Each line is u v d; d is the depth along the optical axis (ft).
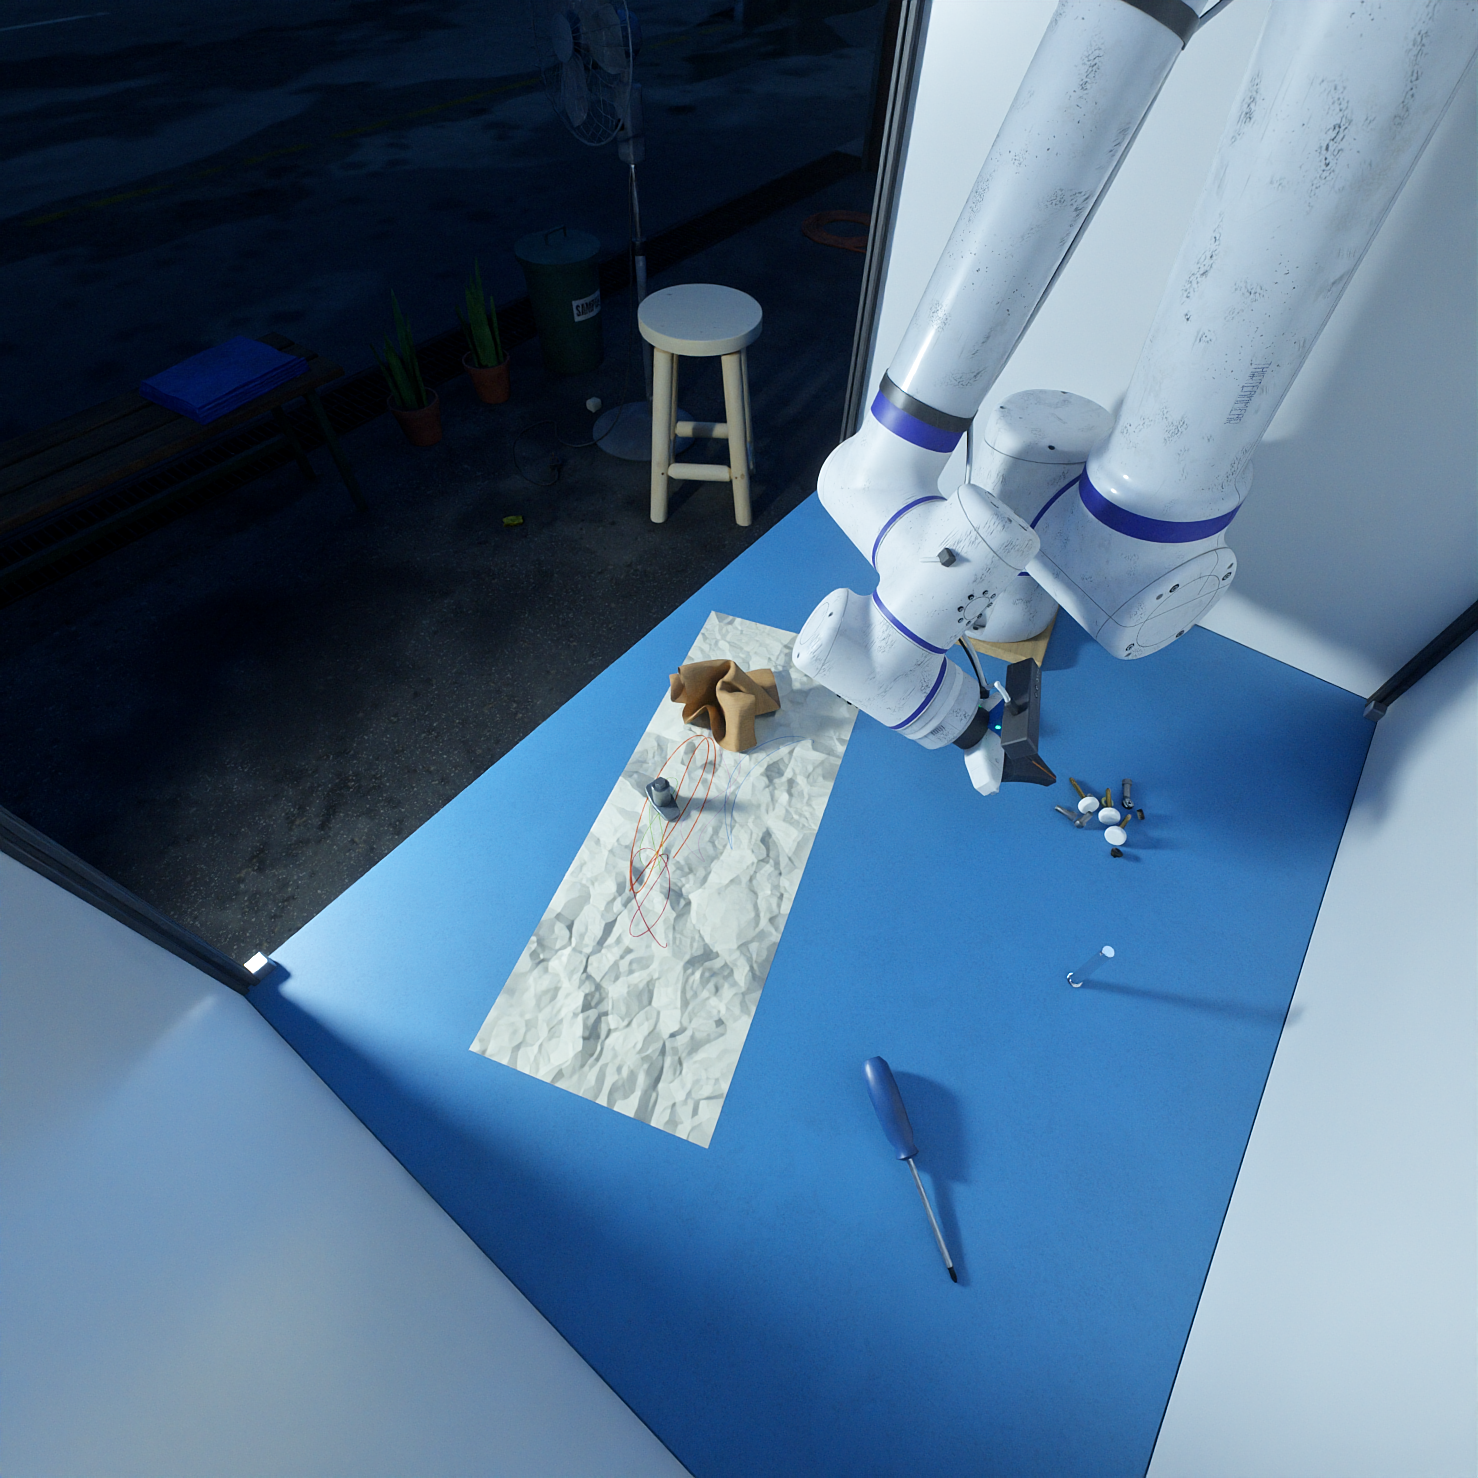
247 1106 1.518
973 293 2.099
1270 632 3.486
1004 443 2.880
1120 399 3.230
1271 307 1.868
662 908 2.735
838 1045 2.465
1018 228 1.980
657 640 3.536
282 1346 0.858
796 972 2.606
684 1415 1.917
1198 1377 1.901
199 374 6.895
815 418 9.630
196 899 5.559
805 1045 2.462
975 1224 2.177
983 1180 2.243
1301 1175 1.987
